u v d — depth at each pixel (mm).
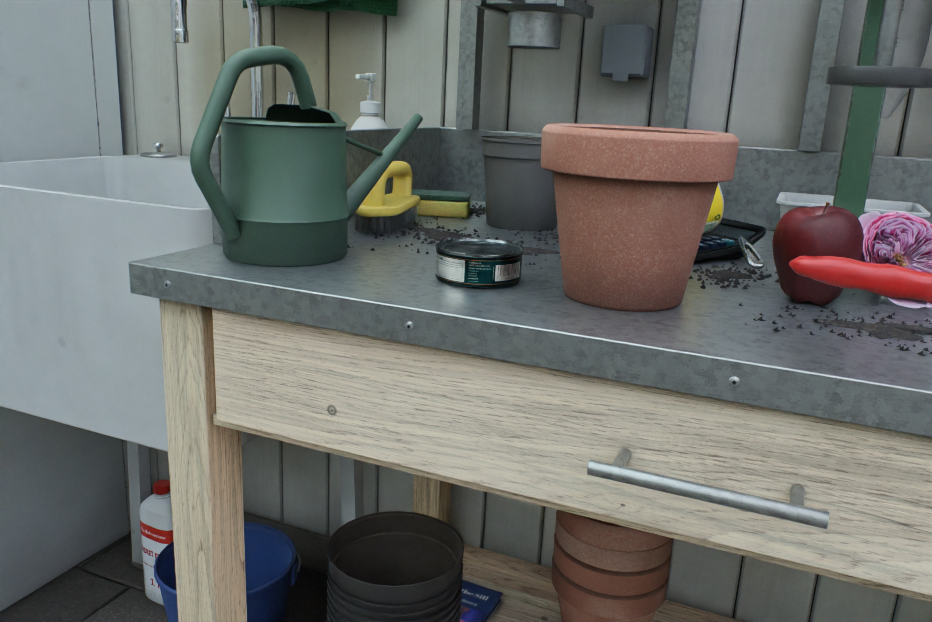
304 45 1456
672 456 611
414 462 709
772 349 591
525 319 639
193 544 863
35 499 1584
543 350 619
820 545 582
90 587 1639
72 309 1051
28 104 1443
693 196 645
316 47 1447
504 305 679
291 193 766
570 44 1265
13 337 1117
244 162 762
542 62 1289
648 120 1252
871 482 557
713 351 579
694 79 1204
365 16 1394
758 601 1354
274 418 762
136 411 1058
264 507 1762
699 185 644
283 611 1402
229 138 768
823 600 1309
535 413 650
